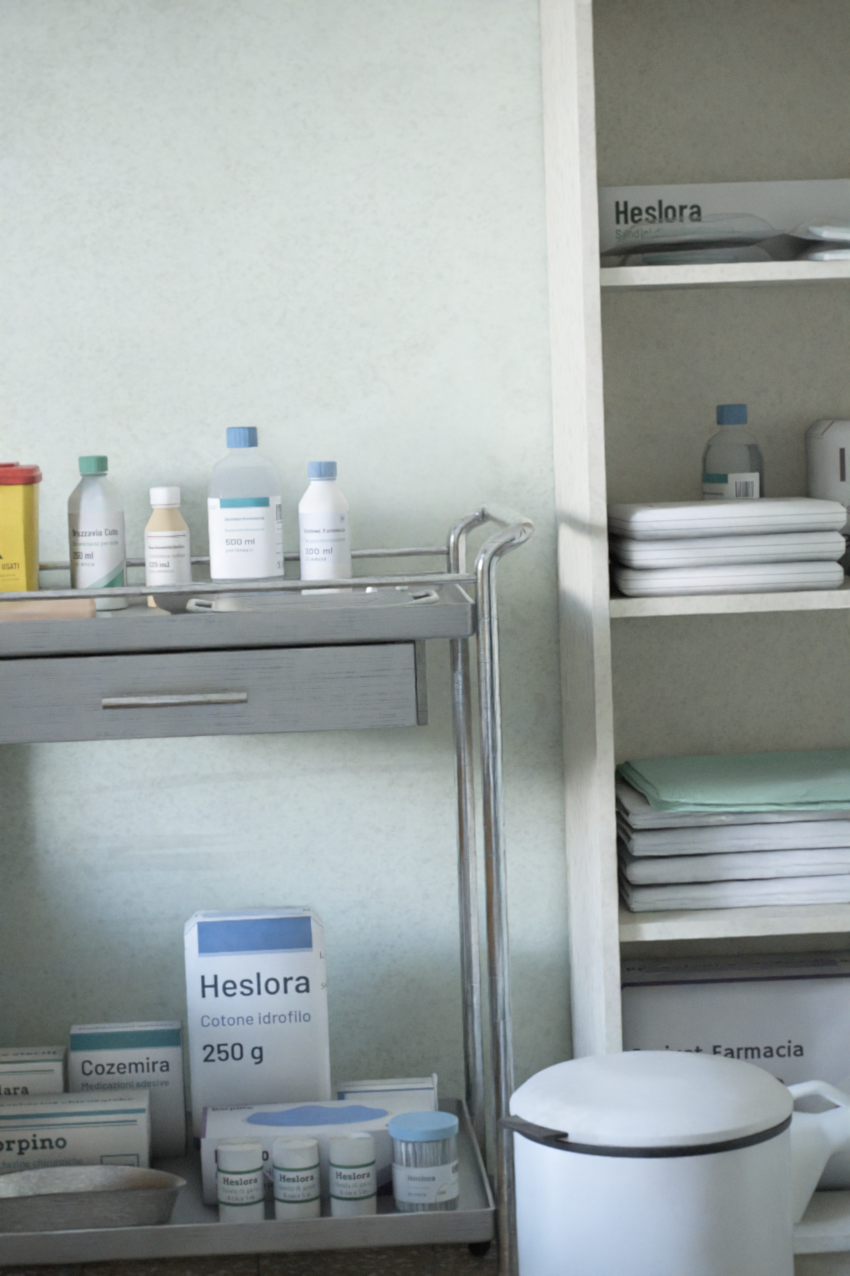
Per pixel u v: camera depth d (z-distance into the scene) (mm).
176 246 3207
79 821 3264
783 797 3001
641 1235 2434
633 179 3212
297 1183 2846
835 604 2953
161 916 3280
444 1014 3310
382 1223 2800
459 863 3193
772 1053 3131
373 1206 2865
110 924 3278
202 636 2735
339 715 2745
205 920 3086
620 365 3231
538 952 3309
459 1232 2806
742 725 3279
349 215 3214
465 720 3174
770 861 3035
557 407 3186
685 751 3279
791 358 3241
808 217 3147
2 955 3275
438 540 3255
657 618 3262
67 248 3201
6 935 3273
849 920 2987
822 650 3276
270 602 2937
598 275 2893
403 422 3240
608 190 3132
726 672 3272
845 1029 3131
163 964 3286
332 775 3275
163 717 2736
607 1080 2499
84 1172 2939
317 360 3228
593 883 3017
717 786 3015
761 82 3209
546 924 3306
